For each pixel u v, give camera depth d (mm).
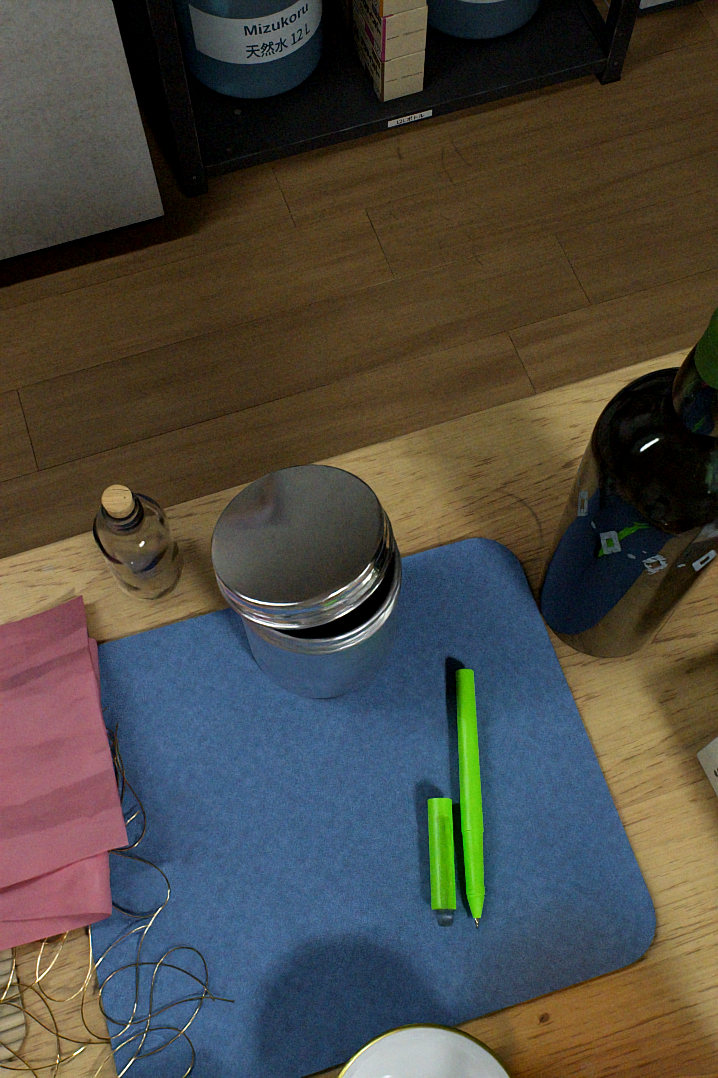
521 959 578
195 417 1782
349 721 626
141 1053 561
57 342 1834
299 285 1877
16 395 1796
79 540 671
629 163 1976
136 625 651
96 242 1910
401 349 1830
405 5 1784
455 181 1961
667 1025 570
